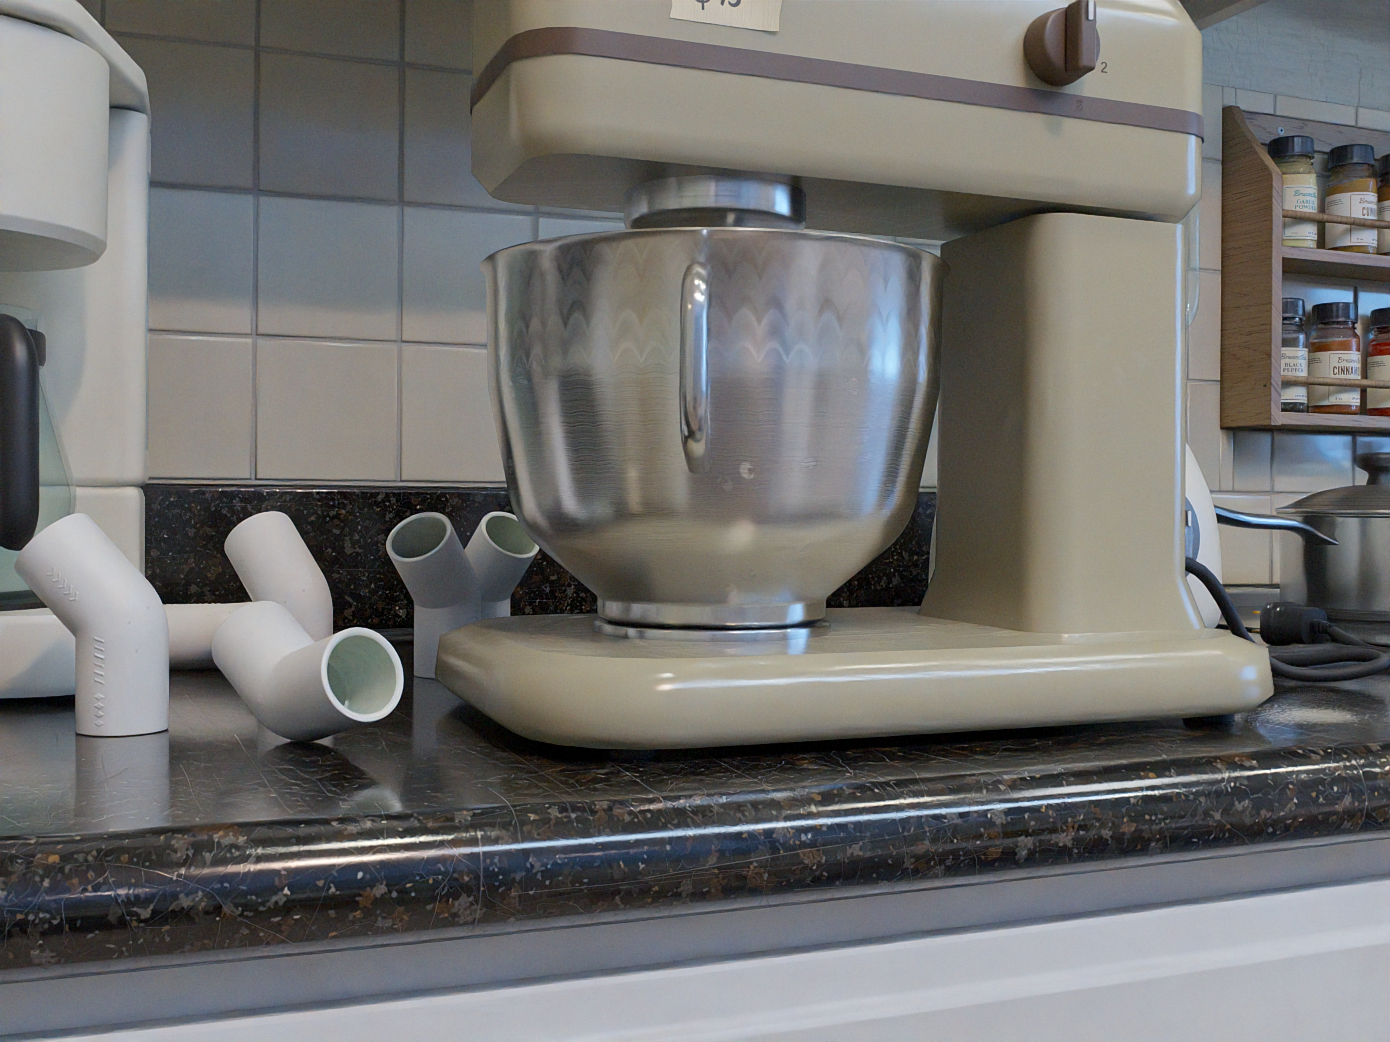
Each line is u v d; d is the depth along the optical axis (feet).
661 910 1.417
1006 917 1.678
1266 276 4.105
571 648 1.756
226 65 3.231
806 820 1.465
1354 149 4.276
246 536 2.193
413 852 1.319
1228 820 1.652
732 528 1.745
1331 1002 1.778
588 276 1.734
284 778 1.513
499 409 1.900
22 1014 1.294
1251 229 4.162
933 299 1.875
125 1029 1.304
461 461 3.441
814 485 1.752
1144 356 2.084
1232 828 1.656
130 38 3.156
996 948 1.626
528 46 1.753
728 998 1.502
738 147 1.828
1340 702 2.155
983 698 1.748
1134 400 2.078
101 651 1.759
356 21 3.335
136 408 2.579
